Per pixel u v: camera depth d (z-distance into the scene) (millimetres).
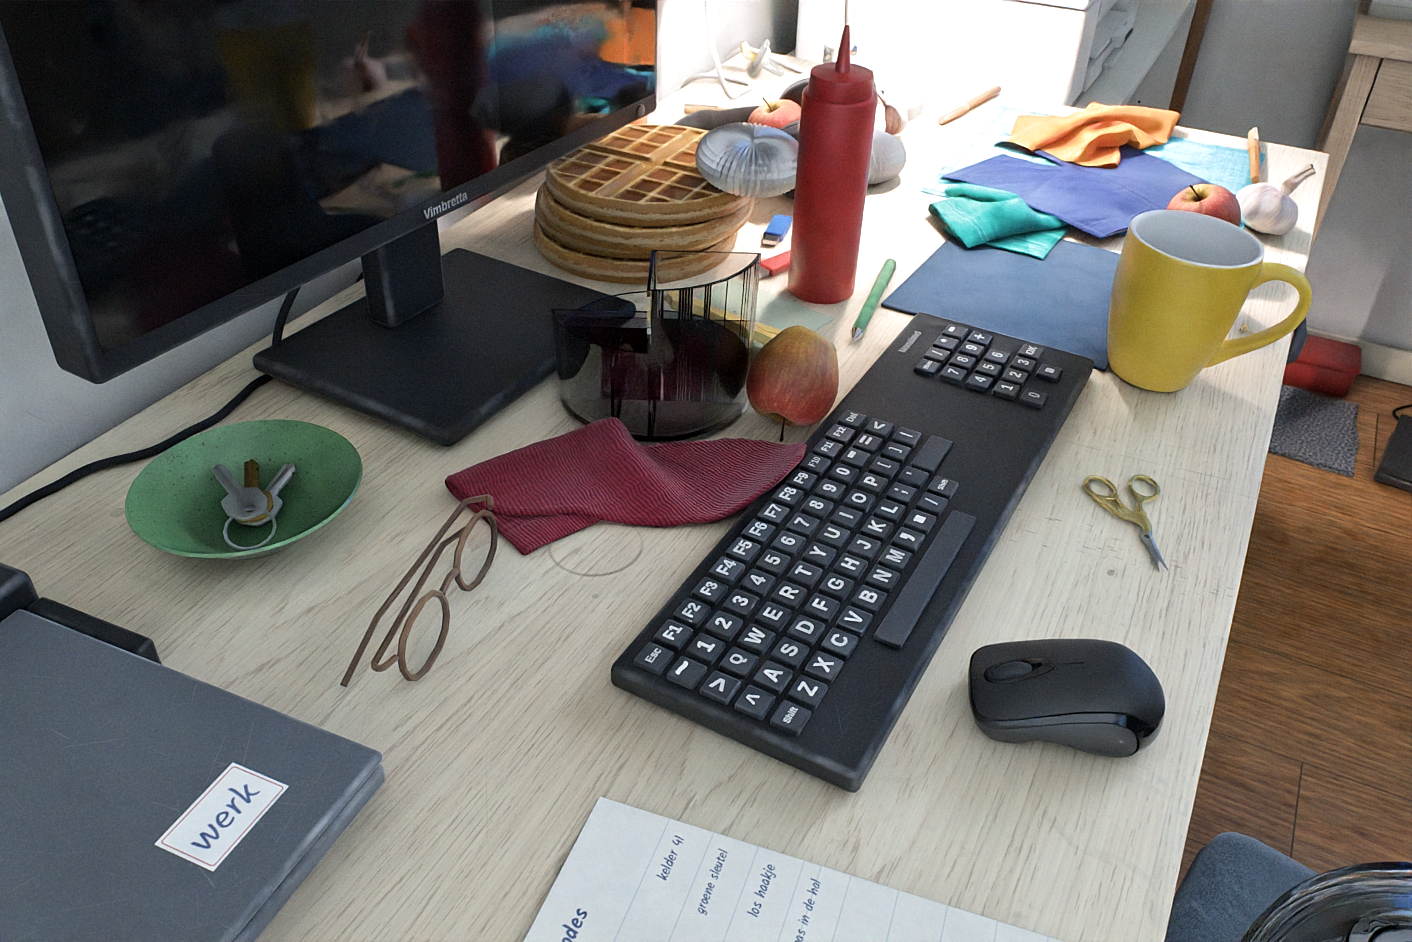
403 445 747
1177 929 785
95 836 465
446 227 1043
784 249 992
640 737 559
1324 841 1395
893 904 488
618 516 686
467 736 556
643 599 637
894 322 894
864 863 505
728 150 881
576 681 587
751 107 1173
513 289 891
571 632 615
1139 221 798
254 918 447
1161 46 1658
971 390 786
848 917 482
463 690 580
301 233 680
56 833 465
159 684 531
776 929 477
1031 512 707
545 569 654
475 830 514
